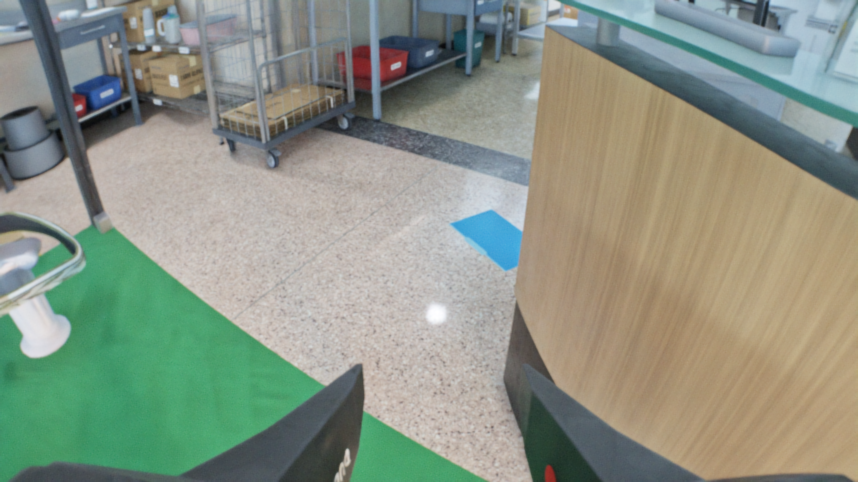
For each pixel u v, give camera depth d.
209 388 0.336
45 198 2.306
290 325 1.583
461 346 1.520
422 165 2.536
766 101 1.049
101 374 0.334
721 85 1.018
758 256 0.461
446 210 2.177
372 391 1.371
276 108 2.579
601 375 0.804
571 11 6.163
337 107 2.777
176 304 0.411
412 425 1.276
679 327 0.602
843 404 0.384
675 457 0.634
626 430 0.747
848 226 0.353
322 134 2.879
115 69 3.235
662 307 0.631
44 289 0.315
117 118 3.339
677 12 0.542
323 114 2.687
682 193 0.561
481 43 4.045
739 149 0.460
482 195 2.288
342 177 2.428
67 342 0.359
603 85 0.684
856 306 0.358
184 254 1.892
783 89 0.338
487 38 5.126
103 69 3.130
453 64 4.173
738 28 0.454
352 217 2.127
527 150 2.706
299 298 1.694
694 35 0.467
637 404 0.711
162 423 0.305
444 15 4.305
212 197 2.274
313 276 1.795
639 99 0.606
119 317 0.391
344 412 0.100
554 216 0.920
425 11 4.032
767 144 0.426
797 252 0.411
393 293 1.724
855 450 0.383
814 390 0.410
